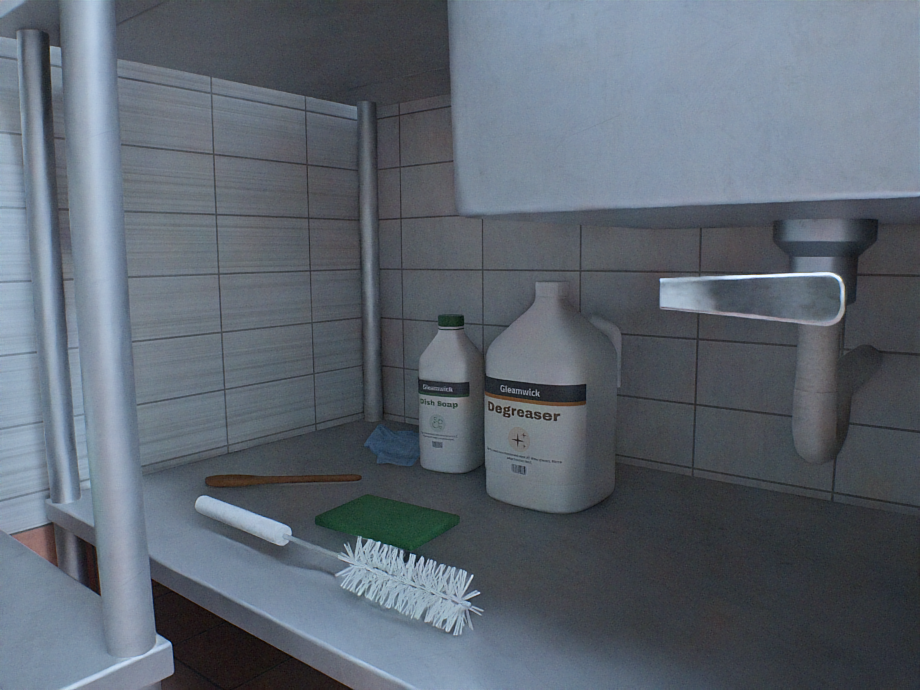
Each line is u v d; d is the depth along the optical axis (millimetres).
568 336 881
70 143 485
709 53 428
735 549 776
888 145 376
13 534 952
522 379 888
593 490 905
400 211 1389
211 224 1172
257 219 1244
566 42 486
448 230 1320
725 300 349
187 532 837
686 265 1049
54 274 902
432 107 1313
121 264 509
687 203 452
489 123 534
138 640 537
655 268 1079
